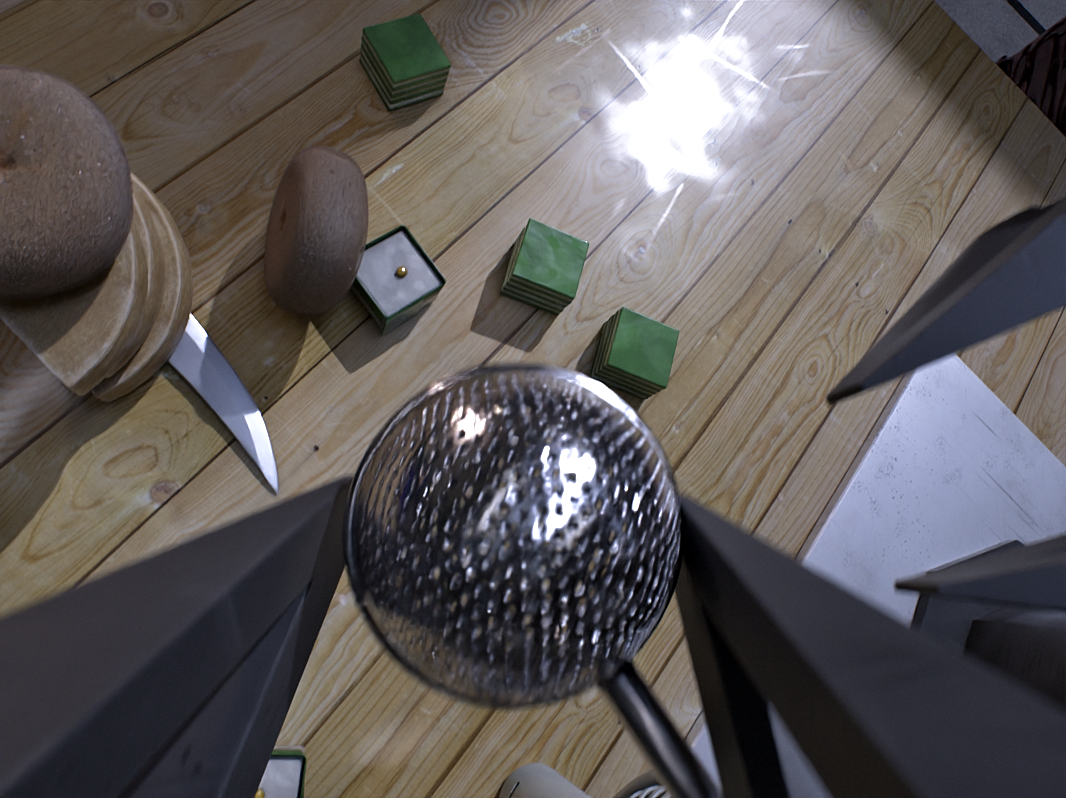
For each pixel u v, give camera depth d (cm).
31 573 33.0
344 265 34.4
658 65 53.9
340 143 43.9
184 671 6.2
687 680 41.9
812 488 48.3
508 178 47.0
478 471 7.7
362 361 40.7
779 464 48.0
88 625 6.0
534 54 50.4
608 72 52.2
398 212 43.9
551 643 7.6
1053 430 57.4
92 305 28.9
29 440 34.4
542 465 7.7
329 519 9.5
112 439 35.6
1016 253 9.7
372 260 39.9
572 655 7.8
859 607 7.1
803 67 59.1
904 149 60.5
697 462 46.0
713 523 9.3
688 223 50.8
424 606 7.7
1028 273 9.7
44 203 25.4
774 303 51.5
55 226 25.5
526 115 48.8
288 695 8.7
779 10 60.1
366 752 35.6
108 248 27.1
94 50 40.5
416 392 41.3
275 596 8.0
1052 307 9.6
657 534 8.2
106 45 40.8
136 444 35.9
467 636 7.6
